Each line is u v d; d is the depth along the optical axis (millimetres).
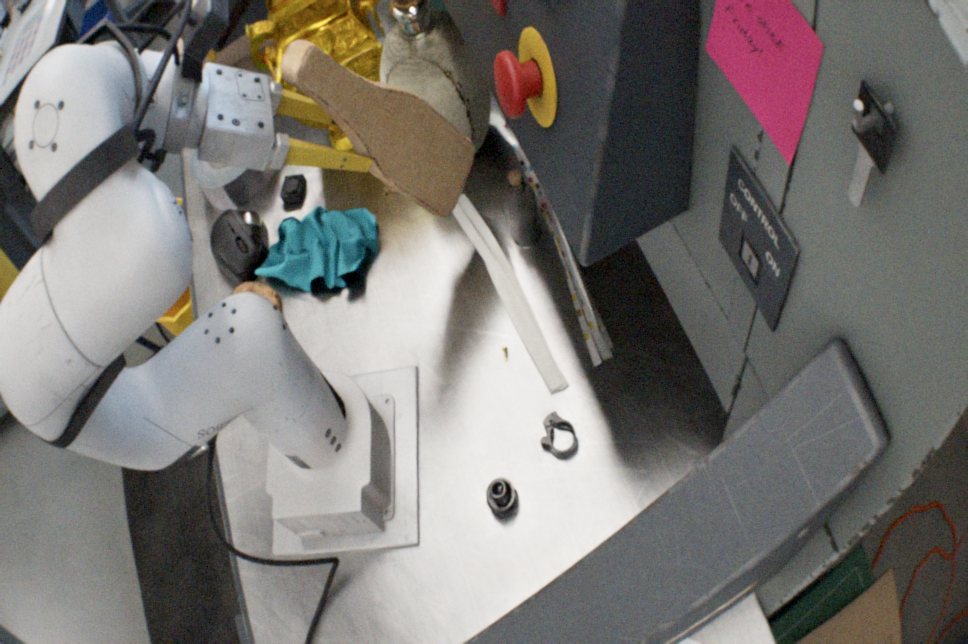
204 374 515
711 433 692
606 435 719
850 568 972
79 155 308
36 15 1614
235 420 830
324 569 723
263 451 802
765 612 596
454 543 706
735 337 469
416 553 710
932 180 189
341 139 966
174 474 1877
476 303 824
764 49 287
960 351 194
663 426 708
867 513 325
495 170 905
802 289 341
